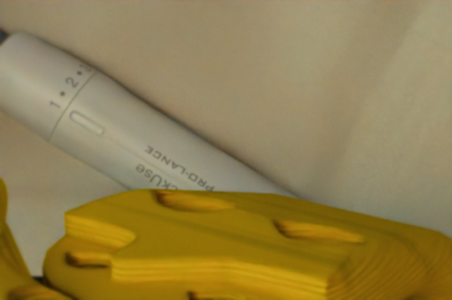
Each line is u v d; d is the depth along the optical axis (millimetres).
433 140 228
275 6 228
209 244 68
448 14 226
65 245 72
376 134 229
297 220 74
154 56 230
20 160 234
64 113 214
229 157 220
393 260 71
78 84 216
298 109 229
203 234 70
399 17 226
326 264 65
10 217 235
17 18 231
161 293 64
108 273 67
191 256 66
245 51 229
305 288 64
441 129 228
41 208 235
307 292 64
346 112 229
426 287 77
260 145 230
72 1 230
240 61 229
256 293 65
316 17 227
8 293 60
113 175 219
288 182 231
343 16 227
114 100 216
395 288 70
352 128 229
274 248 67
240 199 82
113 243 72
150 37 230
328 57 228
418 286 75
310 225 73
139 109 218
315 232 74
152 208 75
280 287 65
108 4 230
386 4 226
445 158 228
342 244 68
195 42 229
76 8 230
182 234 70
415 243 76
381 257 70
